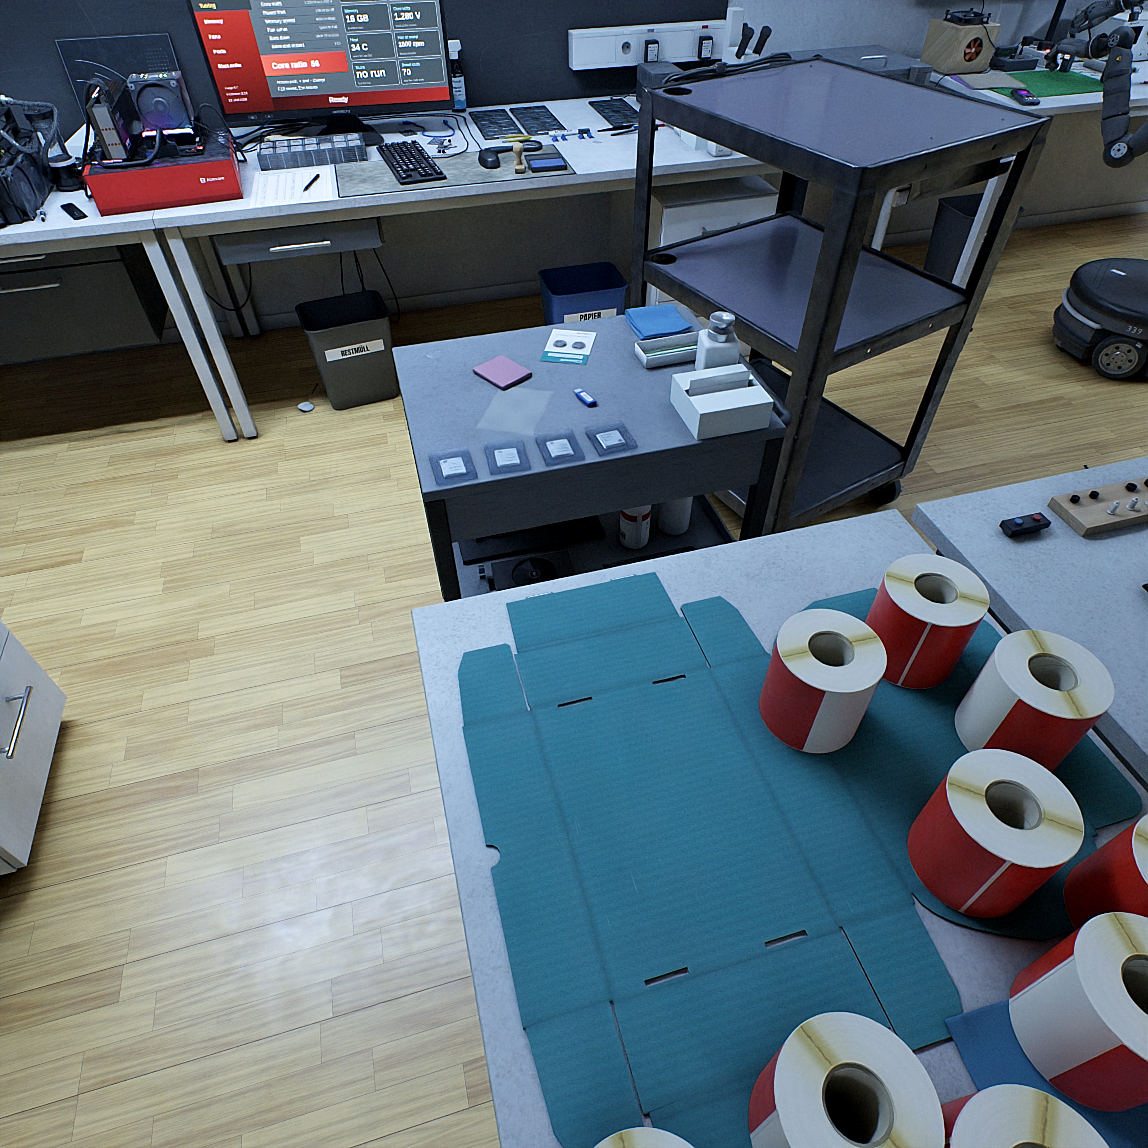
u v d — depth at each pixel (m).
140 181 2.001
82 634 1.958
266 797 1.631
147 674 1.865
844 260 1.434
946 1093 0.545
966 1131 0.443
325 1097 1.250
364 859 1.533
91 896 1.484
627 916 0.630
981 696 0.706
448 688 0.798
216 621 1.986
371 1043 1.304
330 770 1.675
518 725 0.762
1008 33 3.091
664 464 1.204
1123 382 2.771
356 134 2.376
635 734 0.754
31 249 2.003
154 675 1.863
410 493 2.351
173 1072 1.276
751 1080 0.549
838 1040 0.476
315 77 2.325
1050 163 3.569
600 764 0.730
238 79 2.289
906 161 1.367
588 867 0.660
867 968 0.601
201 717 1.776
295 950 1.411
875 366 2.863
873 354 1.693
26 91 2.371
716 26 2.719
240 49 2.236
